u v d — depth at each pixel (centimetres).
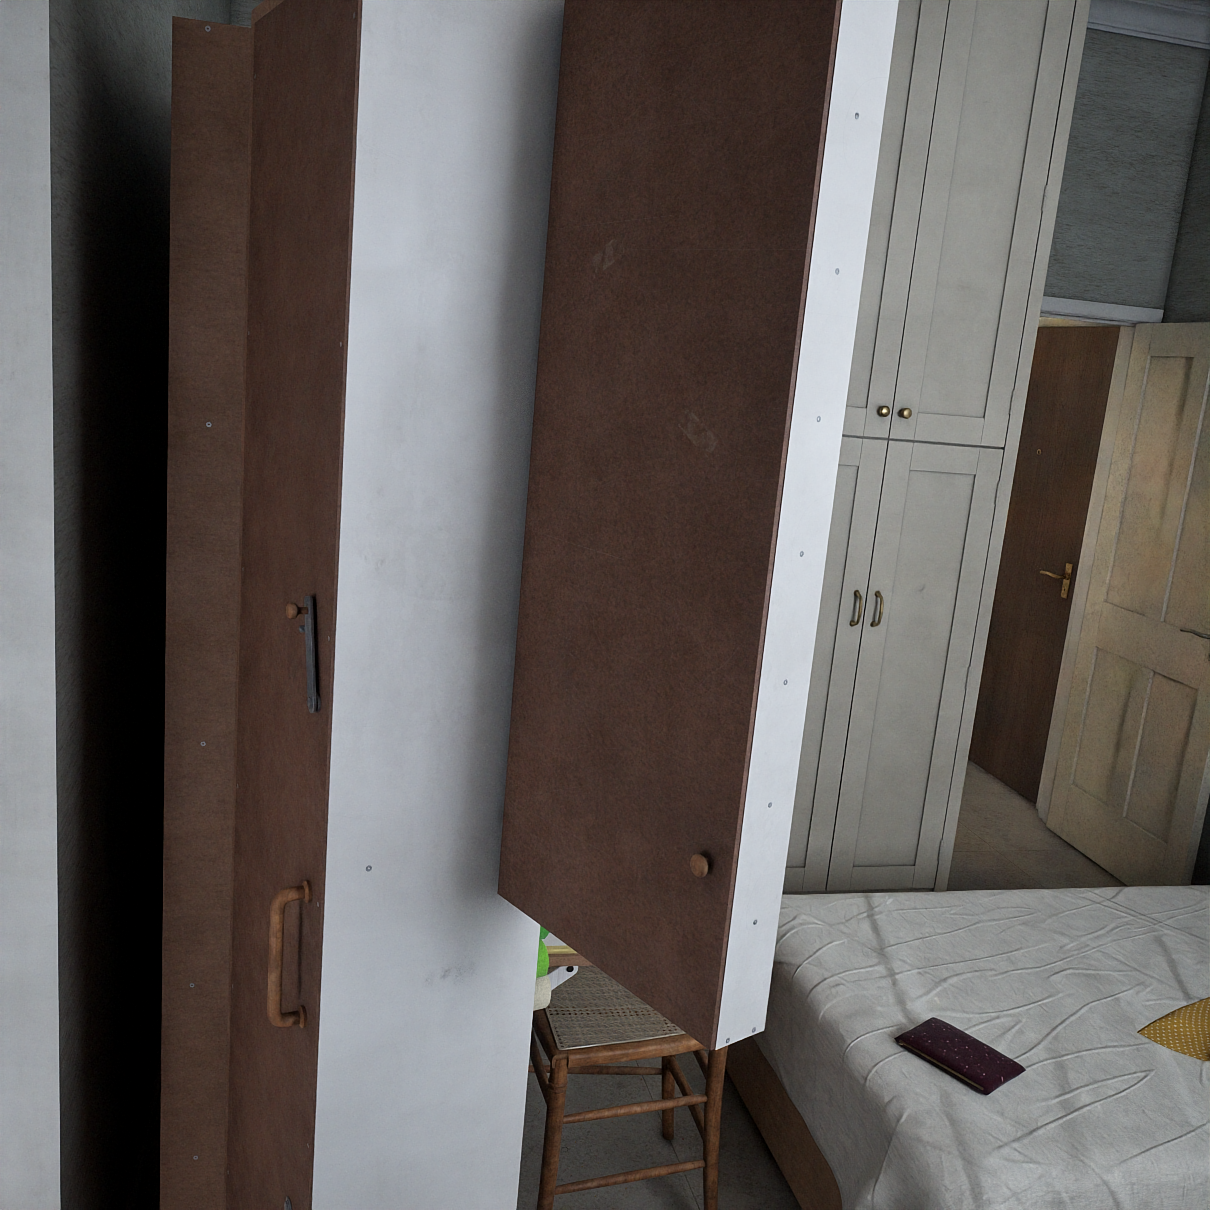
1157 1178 201.5
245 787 160.0
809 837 389.1
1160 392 433.9
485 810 139.3
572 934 129.4
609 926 124.0
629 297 115.1
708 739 110.1
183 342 160.3
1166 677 423.8
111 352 177.3
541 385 127.6
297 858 138.8
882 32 96.9
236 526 167.4
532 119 122.9
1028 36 345.7
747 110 101.3
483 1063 147.6
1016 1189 194.2
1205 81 431.6
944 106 343.8
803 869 391.4
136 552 209.4
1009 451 374.0
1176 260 442.9
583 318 121.1
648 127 111.4
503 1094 150.4
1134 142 430.7
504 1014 147.6
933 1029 231.0
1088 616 468.2
